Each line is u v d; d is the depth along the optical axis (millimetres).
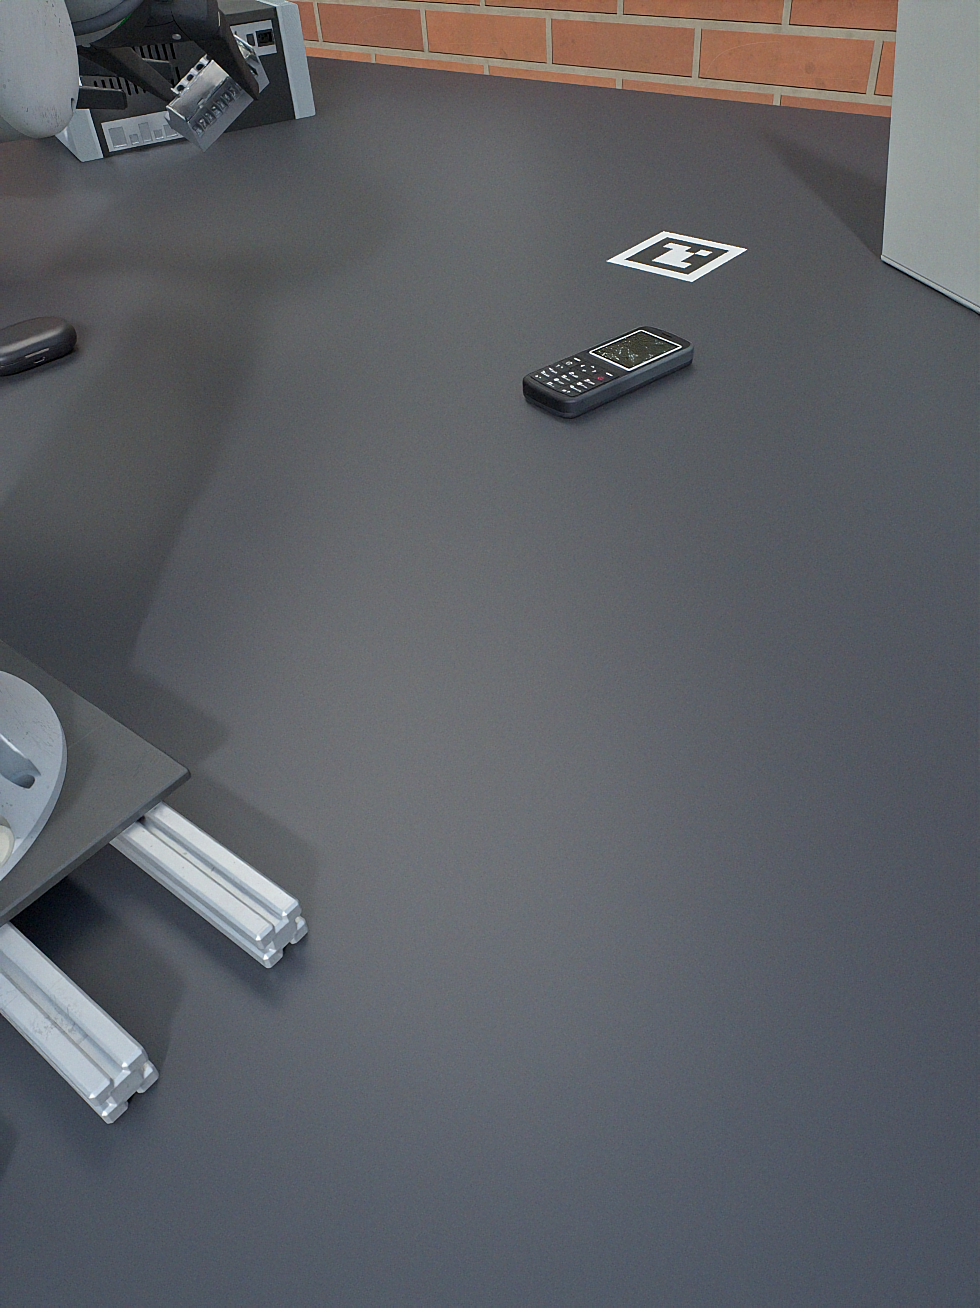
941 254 731
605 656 465
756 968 340
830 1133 298
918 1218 279
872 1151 293
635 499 564
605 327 742
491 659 469
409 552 539
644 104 1232
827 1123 300
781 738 419
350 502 580
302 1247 283
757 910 357
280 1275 278
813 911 355
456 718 440
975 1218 278
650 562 518
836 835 380
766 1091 308
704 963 343
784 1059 316
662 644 469
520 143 1134
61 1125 314
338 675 467
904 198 747
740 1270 272
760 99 1282
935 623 468
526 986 340
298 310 803
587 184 1005
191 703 458
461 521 558
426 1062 322
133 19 633
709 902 361
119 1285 279
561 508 562
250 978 349
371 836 393
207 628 500
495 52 1484
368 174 1079
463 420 647
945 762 404
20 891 351
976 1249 273
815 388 650
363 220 963
